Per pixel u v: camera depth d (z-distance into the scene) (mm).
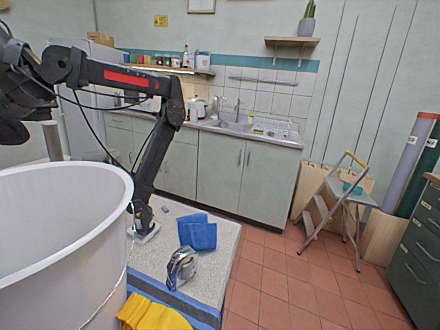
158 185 2031
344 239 1729
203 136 1680
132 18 2165
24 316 178
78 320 228
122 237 291
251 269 1362
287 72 1773
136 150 2002
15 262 327
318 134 1827
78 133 2123
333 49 1607
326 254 1579
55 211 363
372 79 1572
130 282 427
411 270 1105
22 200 324
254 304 1138
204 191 1842
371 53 1529
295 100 1814
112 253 261
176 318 289
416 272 1103
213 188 1796
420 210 1146
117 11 2206
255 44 1802
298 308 1146
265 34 1750
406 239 1214
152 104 1911
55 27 1942
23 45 311
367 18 1480
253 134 1530
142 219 529
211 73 1883
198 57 1809
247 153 1581
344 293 1271
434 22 1363
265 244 1607
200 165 1775
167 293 414
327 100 1724
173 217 654
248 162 1600
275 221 1664
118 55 2141
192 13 1923
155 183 2038
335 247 1668
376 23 1470
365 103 1633
